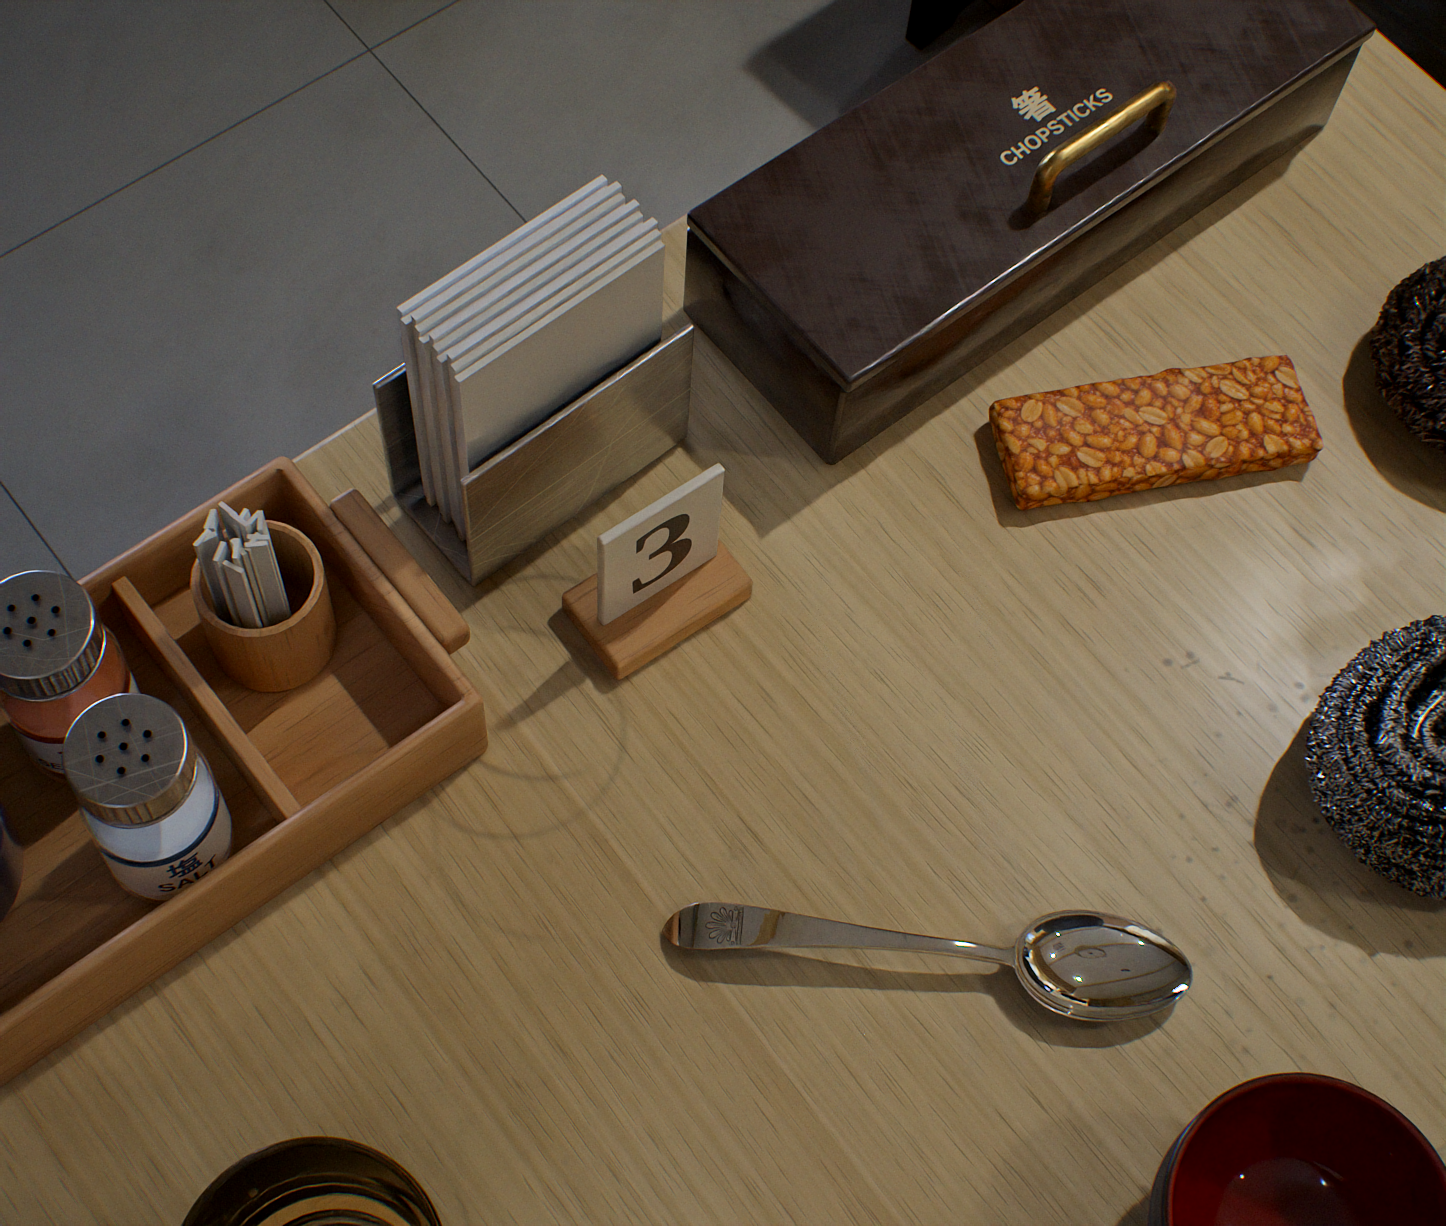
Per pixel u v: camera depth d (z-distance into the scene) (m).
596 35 1.835
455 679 0.728
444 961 0.726
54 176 1.745
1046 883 0.748
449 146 1.776
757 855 0.748
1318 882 0.752
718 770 0.761
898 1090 0.713
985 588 0.798
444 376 0.698
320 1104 0.703
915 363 0.795
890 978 0.730
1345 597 0.803
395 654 0.769
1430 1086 0.722
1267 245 0.873
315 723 0.756
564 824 0.750
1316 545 0.812
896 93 0.821
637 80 1.815
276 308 1.699
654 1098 0.709
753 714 0.771
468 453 0.726
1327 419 0.837
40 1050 0.698
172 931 0.696
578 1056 0.714
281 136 1.773
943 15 1.827
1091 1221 0.697
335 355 1.682
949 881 0.747
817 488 0.814
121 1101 0.701
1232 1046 0.725
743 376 0.834
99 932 0.719
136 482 1.624
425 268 1.722
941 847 0.752
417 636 0.735
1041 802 0.761
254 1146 0.696
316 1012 0.716
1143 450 0.810
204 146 1.765
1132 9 0.845
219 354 1.677
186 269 1.711
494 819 0.749
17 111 1.772
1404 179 0.891
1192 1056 0.723
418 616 0.741
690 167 1.777
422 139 1.778
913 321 0.775
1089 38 0.837
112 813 0.657
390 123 1.784
